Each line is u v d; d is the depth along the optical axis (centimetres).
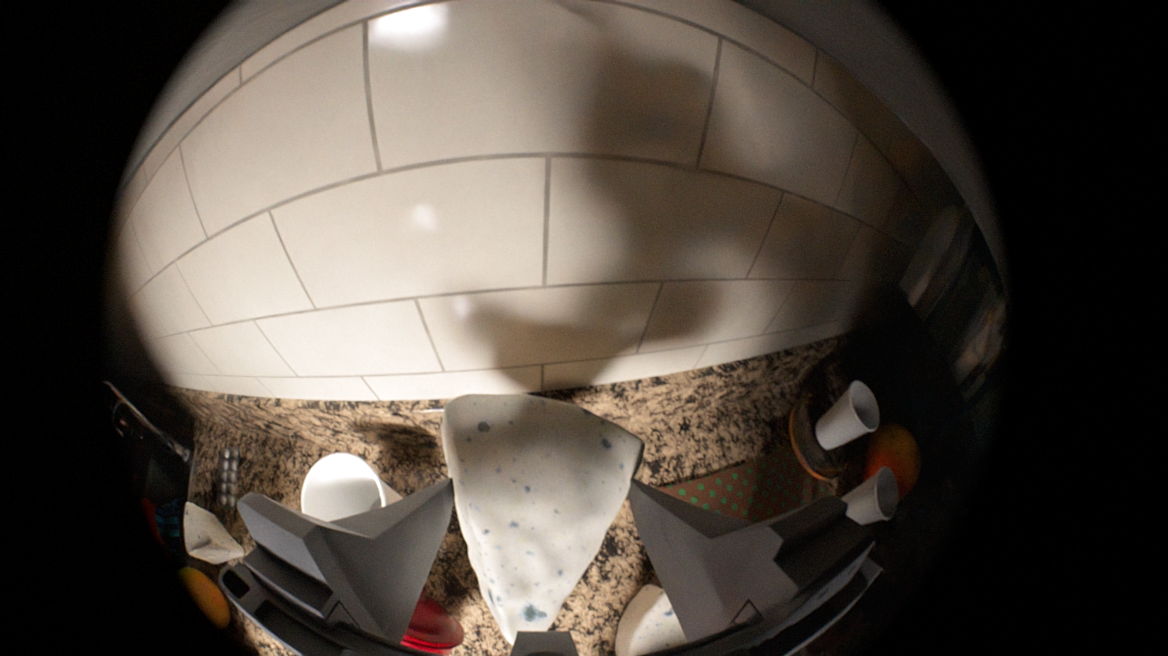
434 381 21.6
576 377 24.1
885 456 18.3
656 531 7.8
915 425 21.7
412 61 7.0
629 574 20.6
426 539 7.2
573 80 8.8
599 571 21.0
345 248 12.2
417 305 15.9
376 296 14.9
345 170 9.5
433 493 8.5
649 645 11.1
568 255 15.2
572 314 18.5
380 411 22.0
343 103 7.2
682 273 17.4
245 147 6.2
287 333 15.2
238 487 17.9
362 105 7.6
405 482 26.1
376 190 10.6
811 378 37.6
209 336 12.8
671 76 8.7
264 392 19.7
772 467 27.3
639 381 25.9
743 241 16.0
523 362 21.4
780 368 30.3
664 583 6.5
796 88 8.1
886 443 19.4
